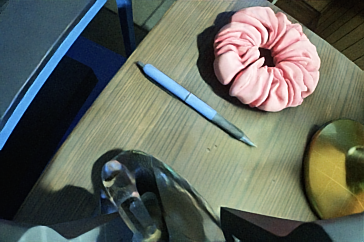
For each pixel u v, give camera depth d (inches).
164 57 8.20
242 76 6.96
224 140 7.86
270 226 2.41
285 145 8.21
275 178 7.85
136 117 7.53
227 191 7.48
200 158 7.58
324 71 9.33
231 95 7.64
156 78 7.65
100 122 7.30
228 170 7.64
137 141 7.36
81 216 6.57
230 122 7.76
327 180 7.51
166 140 7.53
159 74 7.62
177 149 7.52
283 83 7.13
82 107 27.71
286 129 8.36
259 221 2.70
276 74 7.28
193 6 8.93
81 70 24.70
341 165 7.51
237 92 7.33
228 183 7.54
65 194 6.64
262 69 7.04
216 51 7.80
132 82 7.78
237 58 7.23
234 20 7.88
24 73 11.52
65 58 24.70
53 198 6.55
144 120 7.56
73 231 2.28
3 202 20.31
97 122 7.29
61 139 26.44
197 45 8.54
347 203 7.31
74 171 6.83
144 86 7.82
